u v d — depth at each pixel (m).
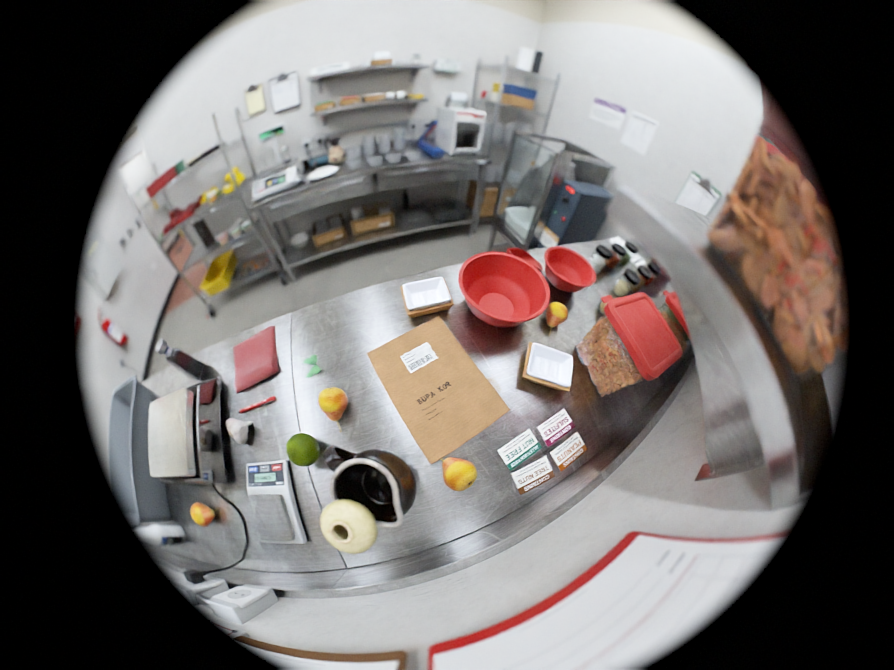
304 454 0.315
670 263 0.109
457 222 2.045
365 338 0.537
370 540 0.182
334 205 1.807
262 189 0.994
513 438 0.446
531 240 1.455
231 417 0.358
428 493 0.367
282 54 0.441
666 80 0.424
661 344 0.391
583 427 0.467
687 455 0.189
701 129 0.457
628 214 0.127
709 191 0.617
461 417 0.458
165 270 1.251
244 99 0.560
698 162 0.600
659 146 0.777
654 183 0.950
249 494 0.259
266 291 1.638
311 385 0.452
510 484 0.390
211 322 1.363
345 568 0.243
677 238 0.098
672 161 0.755
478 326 0.593
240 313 1.473
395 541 0.300
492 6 0.561
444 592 0.167
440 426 0.443
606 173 1.125
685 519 0.096
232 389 0.396
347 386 0.466
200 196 0.809
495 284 0.654
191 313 1.359
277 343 0.492
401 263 1.959
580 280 0.707
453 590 0.169
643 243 0.125
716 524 0.057
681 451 0.211
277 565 0.194
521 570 0.175
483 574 0.193
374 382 0.481
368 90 1.057
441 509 0.351
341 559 0.253
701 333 0.141
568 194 1.103
